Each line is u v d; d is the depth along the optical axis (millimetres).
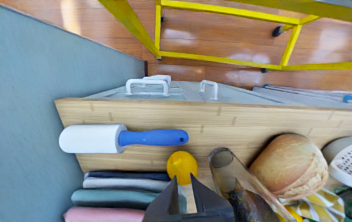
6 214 132
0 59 125
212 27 797
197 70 921
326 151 213
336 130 205
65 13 765
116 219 169
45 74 177
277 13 751
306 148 161
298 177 153
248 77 934
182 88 450
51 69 186
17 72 142
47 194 184
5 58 129
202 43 841
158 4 590
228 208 73
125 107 191
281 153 174
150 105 189
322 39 805
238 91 488
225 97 339
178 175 172
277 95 728
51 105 190
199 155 231
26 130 154
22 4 739
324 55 850
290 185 160
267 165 184
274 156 180
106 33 818
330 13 134
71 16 772
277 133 208
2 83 128
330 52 840
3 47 127
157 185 206
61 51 202
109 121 202
